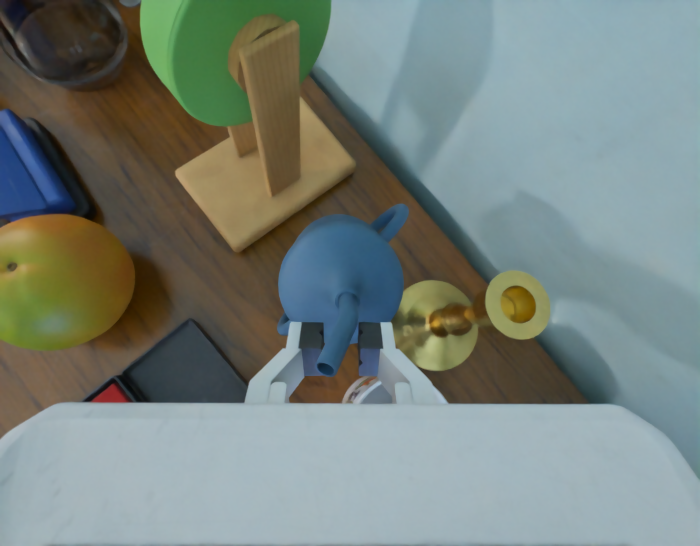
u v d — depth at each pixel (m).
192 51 0.173
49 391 0.298
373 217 0.366
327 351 0.131
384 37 0.306
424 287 0.350
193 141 0.361
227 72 0.197
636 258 0.245
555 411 0.111
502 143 0.275
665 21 0.162
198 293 0.329
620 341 0.305
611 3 0.173
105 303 0.258
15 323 0.228
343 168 0.350
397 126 0.368
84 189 0.338
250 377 0.319
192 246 0.338
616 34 0.178
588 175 0.236
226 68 0.195
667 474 0.096
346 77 0.387
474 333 0.347
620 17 0.173
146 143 0.355
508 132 0.265
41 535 0.084
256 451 0.100
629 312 0.278
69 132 0.348
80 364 0.305
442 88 0.289
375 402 0.321
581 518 0.088
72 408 0.111
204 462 0.098
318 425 0.106
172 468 0.096
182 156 0.356
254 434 0.104
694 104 0.171
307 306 0.190
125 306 0.284
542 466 0.098
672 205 0.206
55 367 0.302
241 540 0.084
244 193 0.332
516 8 0.208
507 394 0.343
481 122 0.279
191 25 0.162
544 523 0.087
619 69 0.186
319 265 0.183
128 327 0.316
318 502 0.090
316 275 0.184
